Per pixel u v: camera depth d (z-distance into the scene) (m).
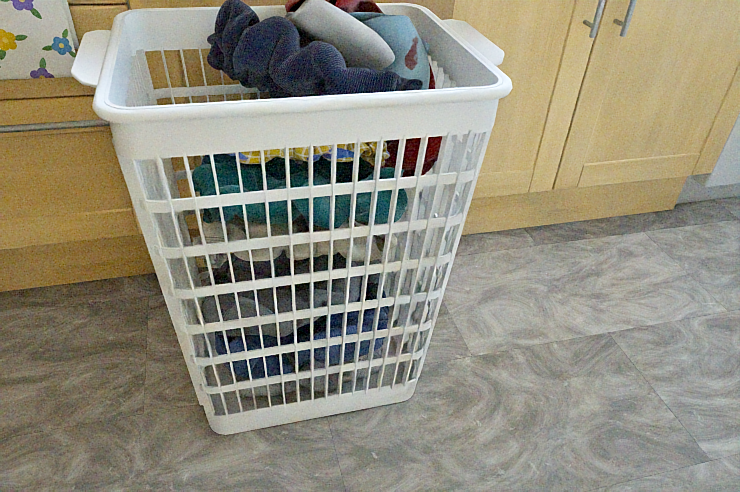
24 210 1.060
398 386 1.003
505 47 1.111
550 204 1.471
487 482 0.926
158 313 1.191
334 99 0.610
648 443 0.999
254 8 0.858
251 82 0.823
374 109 0.637
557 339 1.186
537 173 1.313
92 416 0.989
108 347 1.112
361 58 0.809
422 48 0.839
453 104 0.658
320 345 0.877
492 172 1.285
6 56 0.858
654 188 1.533
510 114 1.205
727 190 1.647
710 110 1.339
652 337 1.203
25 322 1.153
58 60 0.878
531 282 1.326
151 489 0.890
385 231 0.758
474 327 1.202
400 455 0.957
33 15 0.834
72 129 0.990
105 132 1.012
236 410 1.005
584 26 1.121
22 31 0.841
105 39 0.729
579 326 1.219
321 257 0.971
